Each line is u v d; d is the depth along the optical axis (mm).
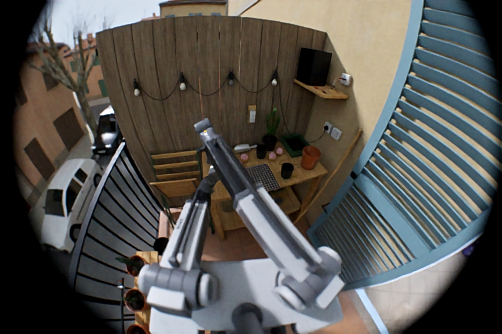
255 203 362
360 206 766
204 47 805
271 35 884
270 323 223
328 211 1062
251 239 1337
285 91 1152
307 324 212
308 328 201
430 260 280
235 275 348
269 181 1001
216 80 944
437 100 381
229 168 437
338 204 988
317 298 200
